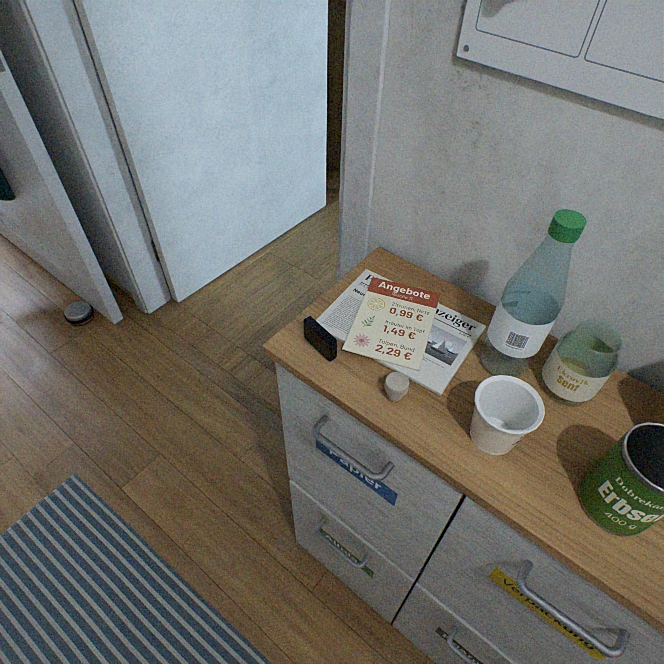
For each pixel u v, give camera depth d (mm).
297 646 1174
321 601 1238
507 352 594
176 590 1242
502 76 539
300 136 1919
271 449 1502
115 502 1387
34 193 1470
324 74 1842
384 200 758
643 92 460
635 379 640
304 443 801
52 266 1874
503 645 775
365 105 662
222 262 1951
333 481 822
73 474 1433
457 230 703
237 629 1194
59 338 1763
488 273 714
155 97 1375
